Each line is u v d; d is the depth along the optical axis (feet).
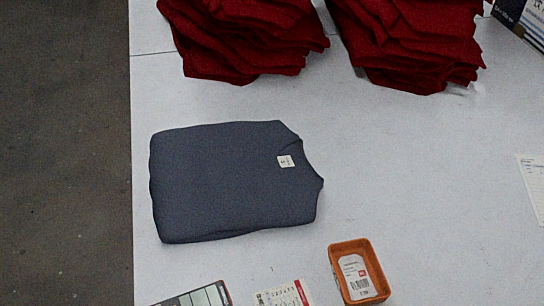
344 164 3.615
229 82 4.289
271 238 3.129
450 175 3.560
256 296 2.835
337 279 2.840
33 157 7.612
